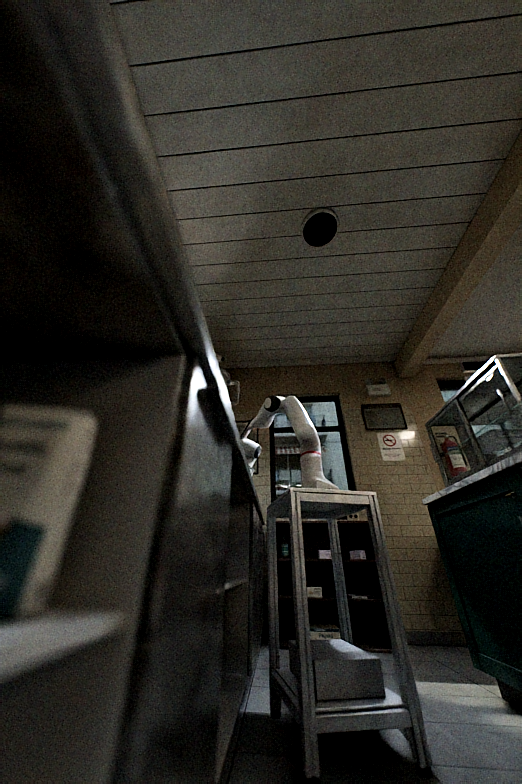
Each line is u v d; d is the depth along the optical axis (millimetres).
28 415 301
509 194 1865
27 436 288
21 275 363
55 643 210
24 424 294
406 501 2856
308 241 2341
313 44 1485
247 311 3031
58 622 230
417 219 2218
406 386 3529
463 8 1385
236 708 940
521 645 1142
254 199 2111
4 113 233
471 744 985
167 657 337
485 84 1600
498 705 1275
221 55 1521
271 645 1249
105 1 212
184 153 1885
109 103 241
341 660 983
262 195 2088
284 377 3755
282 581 2576
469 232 2247
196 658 451
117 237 319
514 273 2609
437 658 1951
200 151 1873
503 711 1221
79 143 249
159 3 1382
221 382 634
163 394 454
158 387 462
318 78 1587
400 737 1021
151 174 286
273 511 1431
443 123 1741
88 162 260
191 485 455
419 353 3192
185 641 402
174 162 1924
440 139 1806
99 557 340
